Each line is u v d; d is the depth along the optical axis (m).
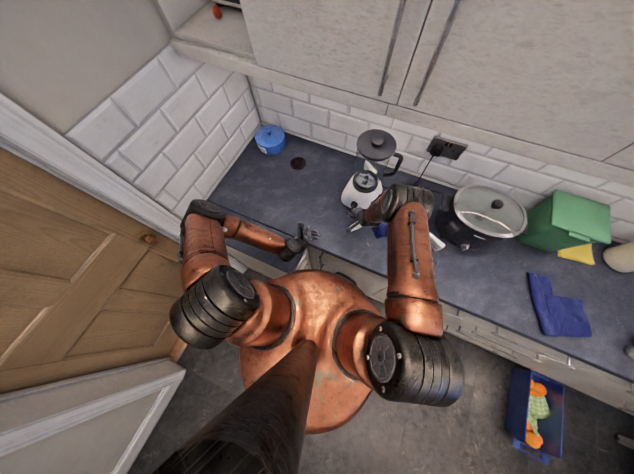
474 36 0.415
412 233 0.398
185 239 0.486
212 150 1.056
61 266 0.853
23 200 0.696
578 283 0.953
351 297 0.522
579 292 0.939
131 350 1.333
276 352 0.475
